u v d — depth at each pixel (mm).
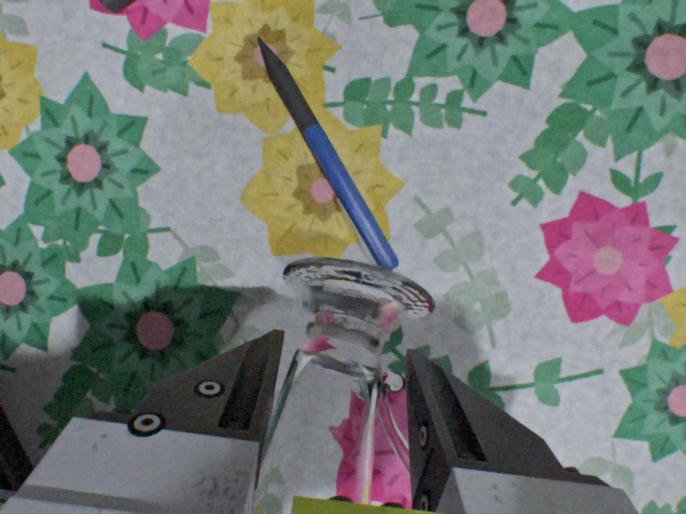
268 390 122
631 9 202
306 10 217
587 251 210
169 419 104
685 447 211
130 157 230
